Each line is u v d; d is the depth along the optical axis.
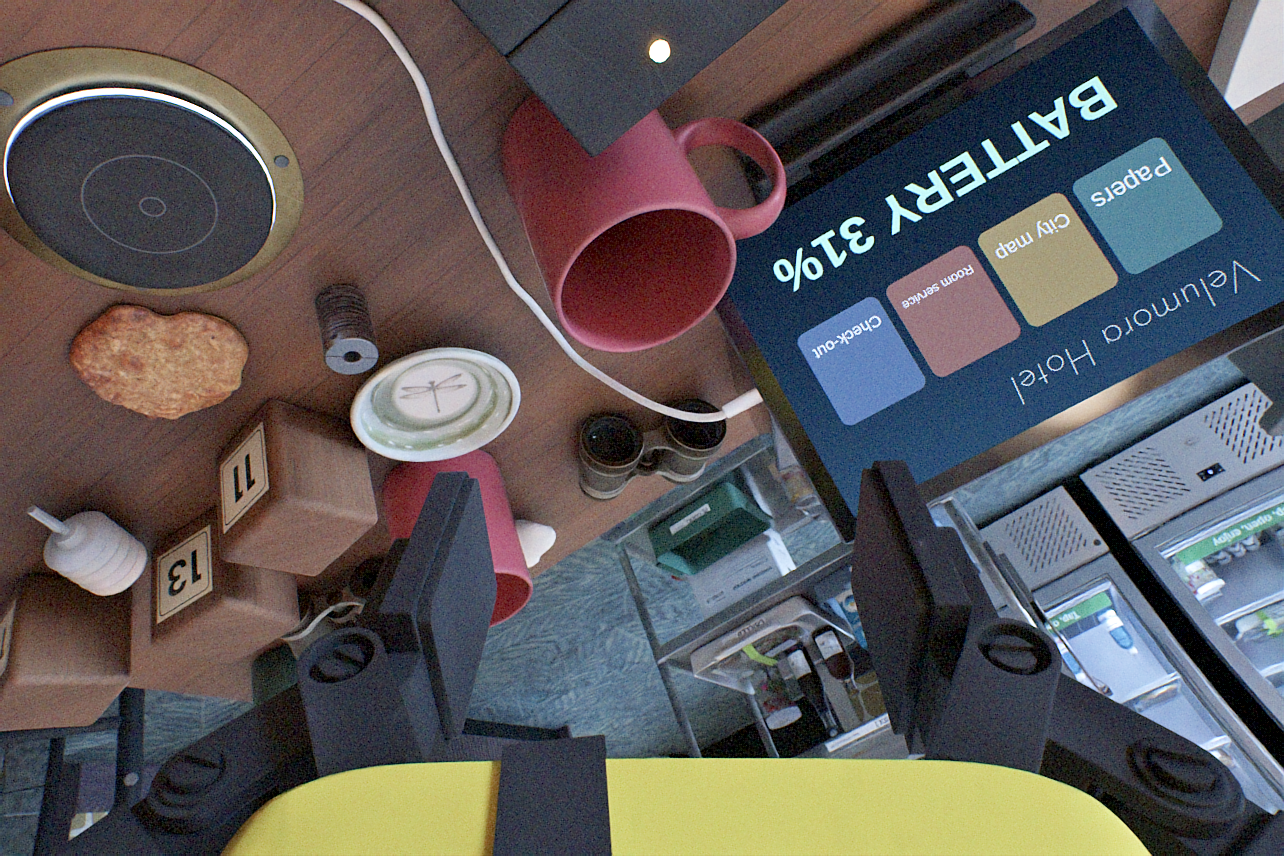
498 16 0.246
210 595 0.482
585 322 0.374
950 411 0.400
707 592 2.249
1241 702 3.226
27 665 0.477
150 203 0.339
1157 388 0.382
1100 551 3.257
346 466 0.469
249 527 0.432
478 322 0.467
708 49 0.277
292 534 0.444
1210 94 0.385
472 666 0.149
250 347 0.430
